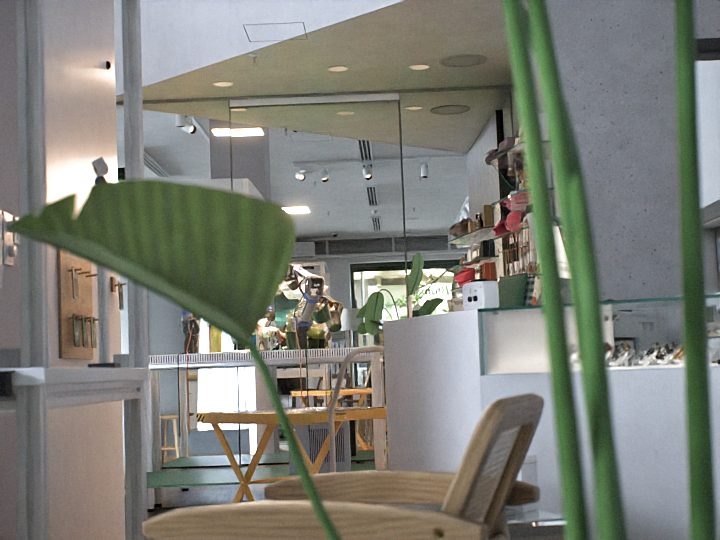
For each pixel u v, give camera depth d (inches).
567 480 34.25
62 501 151.67
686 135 40.79
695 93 41.12
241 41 248.84
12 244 134.00
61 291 153.46
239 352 237.24
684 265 40.13
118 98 283.90
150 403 274.79
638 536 126.76
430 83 281.04
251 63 256.66
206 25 257.35
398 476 83.34
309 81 274.55
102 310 103.82
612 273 190.44
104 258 43.35
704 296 39.87
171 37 266.11
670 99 192.66
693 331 39.59
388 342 160.21
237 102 286.72
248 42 247.22
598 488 33.90
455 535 62.75
